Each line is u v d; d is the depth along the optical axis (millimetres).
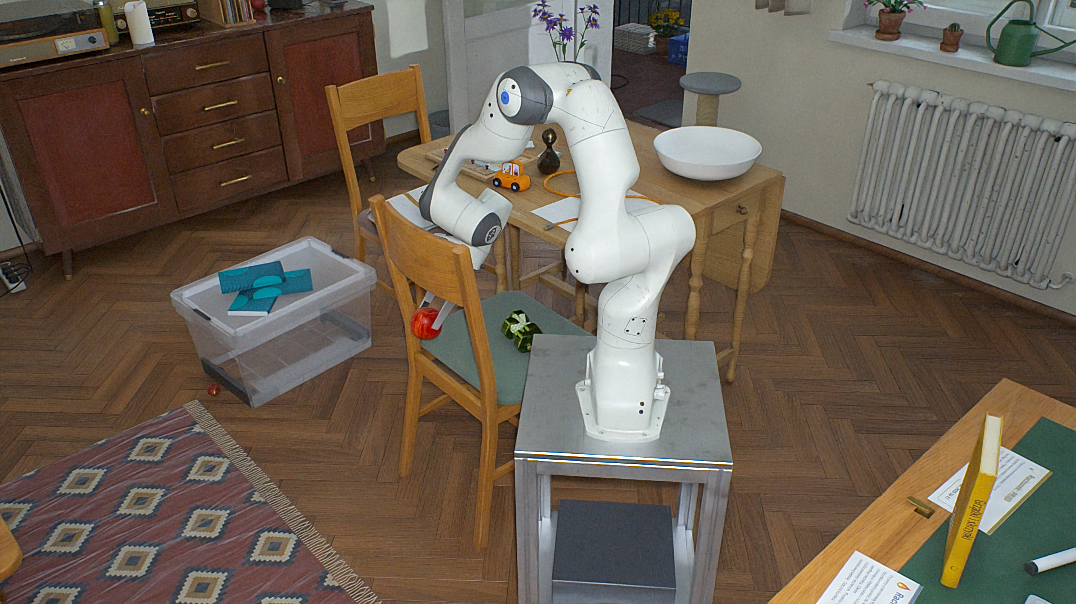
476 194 2326
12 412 2728
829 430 2611
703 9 3812
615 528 1944
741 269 2604
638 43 6189
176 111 3431
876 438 2577
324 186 4234
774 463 2488
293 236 3769
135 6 3251
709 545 1631
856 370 2873
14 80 3006
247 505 2356
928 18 3215
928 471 1384
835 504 2344
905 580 1195
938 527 1280
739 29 3710
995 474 1076
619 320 1544
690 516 2063
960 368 2877
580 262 1445
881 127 3218
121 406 2748
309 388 2820
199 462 2508
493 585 2121
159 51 3303
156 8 3395
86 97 3188
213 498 2381
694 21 3872
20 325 3169
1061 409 1516
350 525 2297
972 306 3212
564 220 2164
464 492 2399
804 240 3685
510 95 1509
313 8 3783
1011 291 3228
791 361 2922
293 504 2366
